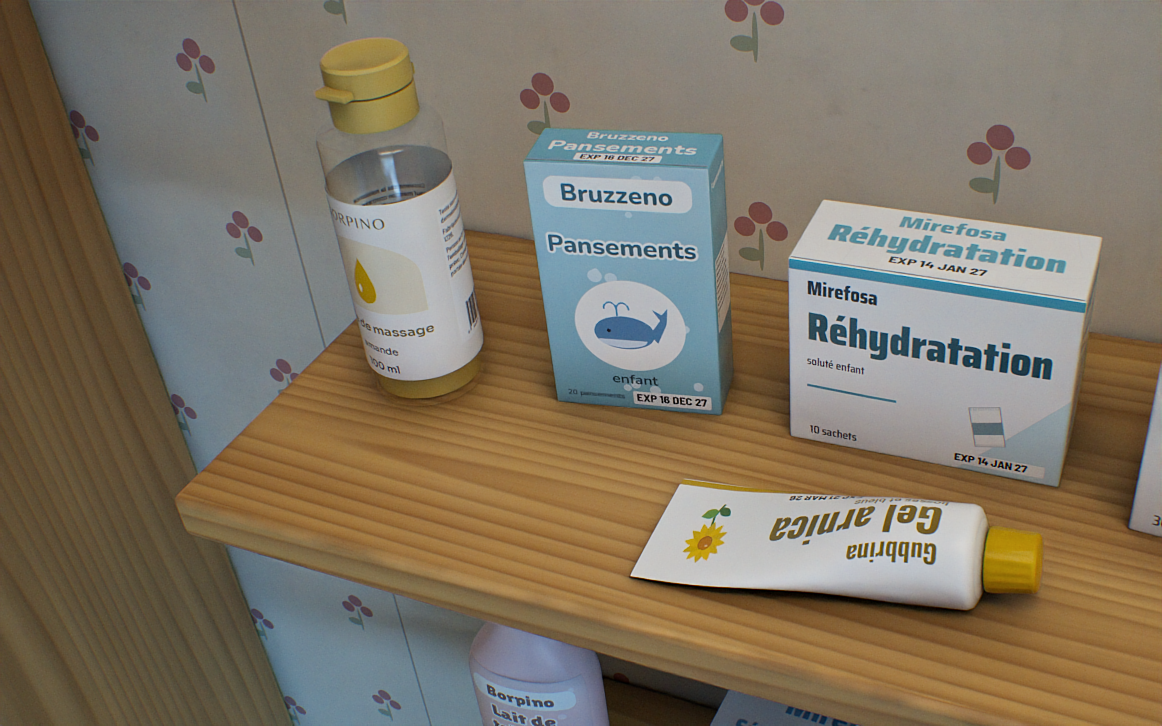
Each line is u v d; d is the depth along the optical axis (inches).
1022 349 14.99
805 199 19.36
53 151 23.97
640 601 15.05
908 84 17.61
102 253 25.61
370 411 18.34
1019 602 14.56
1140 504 15.03
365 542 16.19
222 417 28.69
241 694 32.56
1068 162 17.33
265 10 21.36
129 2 22.47
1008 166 17.72
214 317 26.71
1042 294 14.51
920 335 15.41
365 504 16.76
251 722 33.17
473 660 23.16
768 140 19.02
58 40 23.76
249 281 25.59
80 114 24.72
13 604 25.08
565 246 16.53
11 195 23.27
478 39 20.01
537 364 18.93
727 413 17.68
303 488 17.11
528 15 19.39
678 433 17.43
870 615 14.59
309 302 25.23
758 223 19.95
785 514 15.40
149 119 24.02
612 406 18.00
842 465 16.66
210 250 25.51
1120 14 15.90
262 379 27.28
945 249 15.42
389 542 16.16
